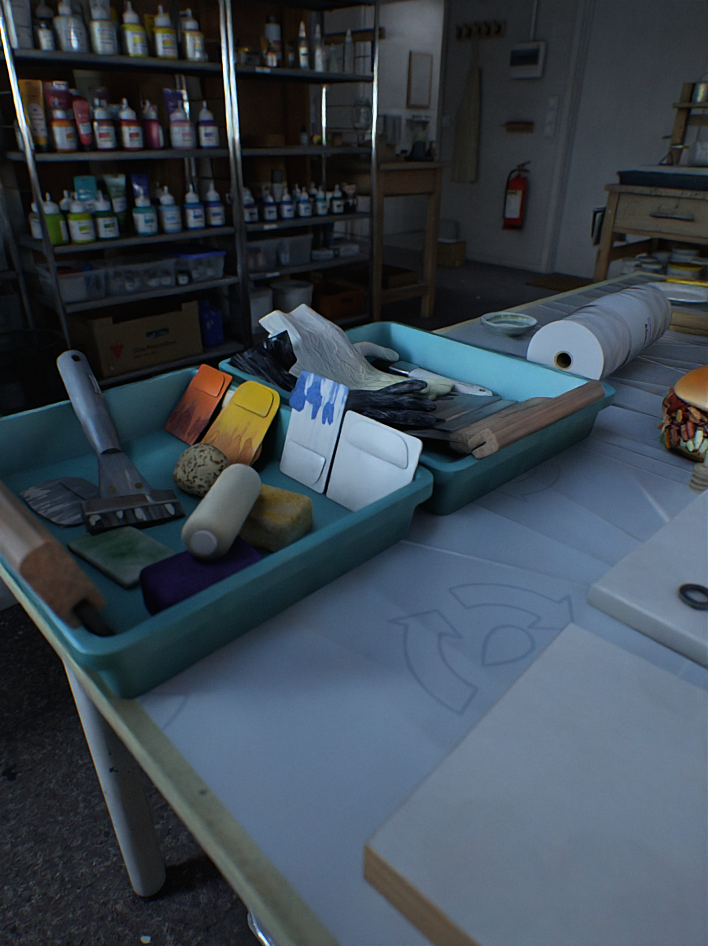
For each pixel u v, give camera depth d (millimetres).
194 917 928
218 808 322
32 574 316
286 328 808
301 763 347
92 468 636
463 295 4434
